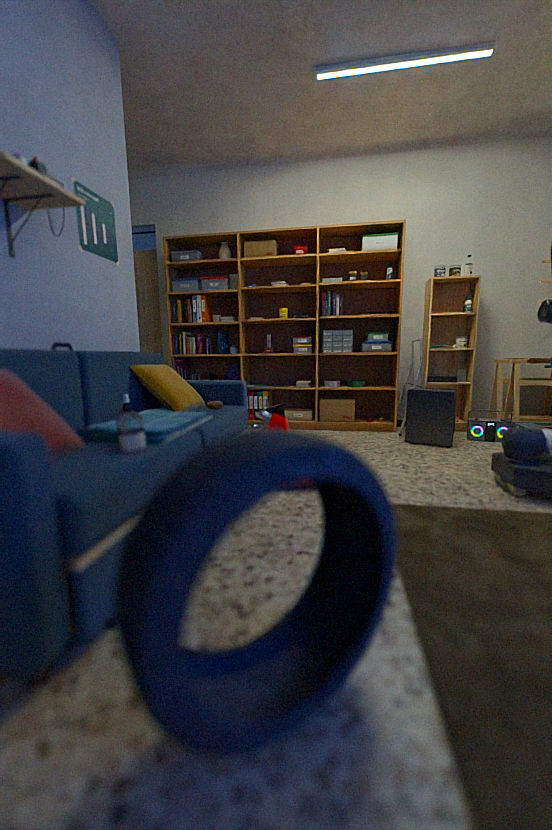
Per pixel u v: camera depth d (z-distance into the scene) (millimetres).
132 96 2781
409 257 3580
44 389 1460
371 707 768
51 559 796
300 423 3708
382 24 2197
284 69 2533
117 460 1125
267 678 817
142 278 4236
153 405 2332
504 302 3501
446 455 2716
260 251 3534
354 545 935
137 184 3925
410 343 3708
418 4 2074
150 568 522
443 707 753
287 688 791
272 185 3691
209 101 2842
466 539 1445
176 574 516
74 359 1624
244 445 635
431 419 2961
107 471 1016
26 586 743
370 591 867
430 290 3383
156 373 2121
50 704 781
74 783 635
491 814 576
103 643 948
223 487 554
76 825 578
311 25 2200
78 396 1653
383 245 3331
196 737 564
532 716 733
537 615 1019
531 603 1069
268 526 1597
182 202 3874
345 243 3643
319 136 3305
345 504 936
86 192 2041
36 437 761
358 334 3764
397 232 3515
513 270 3444
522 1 2062
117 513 992
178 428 1533
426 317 3517
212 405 2200
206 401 2480
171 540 528
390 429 3579
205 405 2425
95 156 2112
